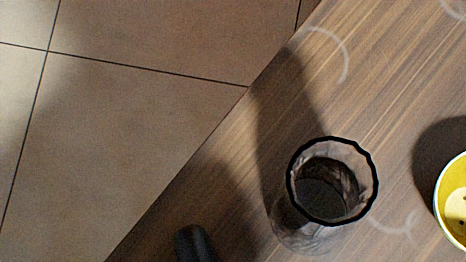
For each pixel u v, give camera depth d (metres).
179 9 1.911
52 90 1.866
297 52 0.782
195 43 1.889
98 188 1.807
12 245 1.779
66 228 1.786
